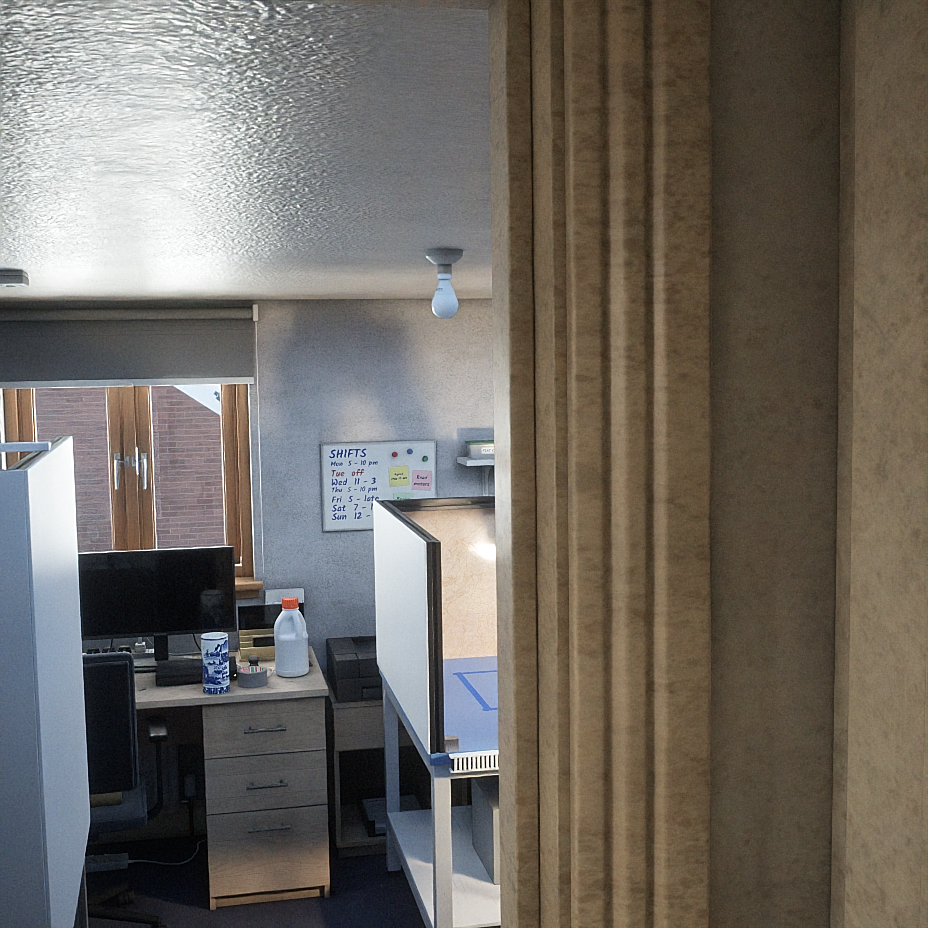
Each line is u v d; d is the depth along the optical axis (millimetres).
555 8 498
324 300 4579
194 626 4290
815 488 541
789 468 538
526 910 558
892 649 465
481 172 1529
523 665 548
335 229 2163
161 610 4260
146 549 4640
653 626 517
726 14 514
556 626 520
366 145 1324
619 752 520
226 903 4012
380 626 4085
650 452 511
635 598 512
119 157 1370
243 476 4665
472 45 908
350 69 976
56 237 2209
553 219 505
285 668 4094
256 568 4605
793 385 535
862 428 481
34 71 961
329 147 1332
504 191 533
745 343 528
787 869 554
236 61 943
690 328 505
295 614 4105
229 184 1595
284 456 4594
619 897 525
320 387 4602
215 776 3931
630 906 524
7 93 1036
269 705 3950
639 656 515
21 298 4154
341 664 4273
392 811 4209
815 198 530
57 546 2279
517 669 547
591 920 525
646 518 511
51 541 2169
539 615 545
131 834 4572
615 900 527
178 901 4051
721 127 518
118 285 3574
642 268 501
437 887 3278
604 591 514
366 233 2240
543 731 545
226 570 4298
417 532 3367
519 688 548
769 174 524
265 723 3952
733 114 519
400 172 1519
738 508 534
